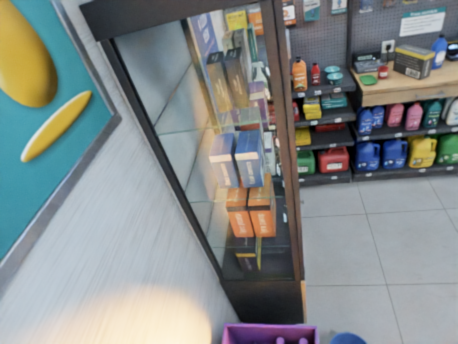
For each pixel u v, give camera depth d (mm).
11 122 384
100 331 531
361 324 1583
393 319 1557
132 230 678
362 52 2009
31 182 410
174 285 871
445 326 1459
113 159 629
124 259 635
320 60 2133
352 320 1612
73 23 529
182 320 901
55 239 453
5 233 362
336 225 2140
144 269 713
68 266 473
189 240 1027
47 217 427
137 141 737
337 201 2311
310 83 2061
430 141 2038
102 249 565
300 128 2352
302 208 2347
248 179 907
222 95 737
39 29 440
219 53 727
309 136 2230
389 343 1473
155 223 793
